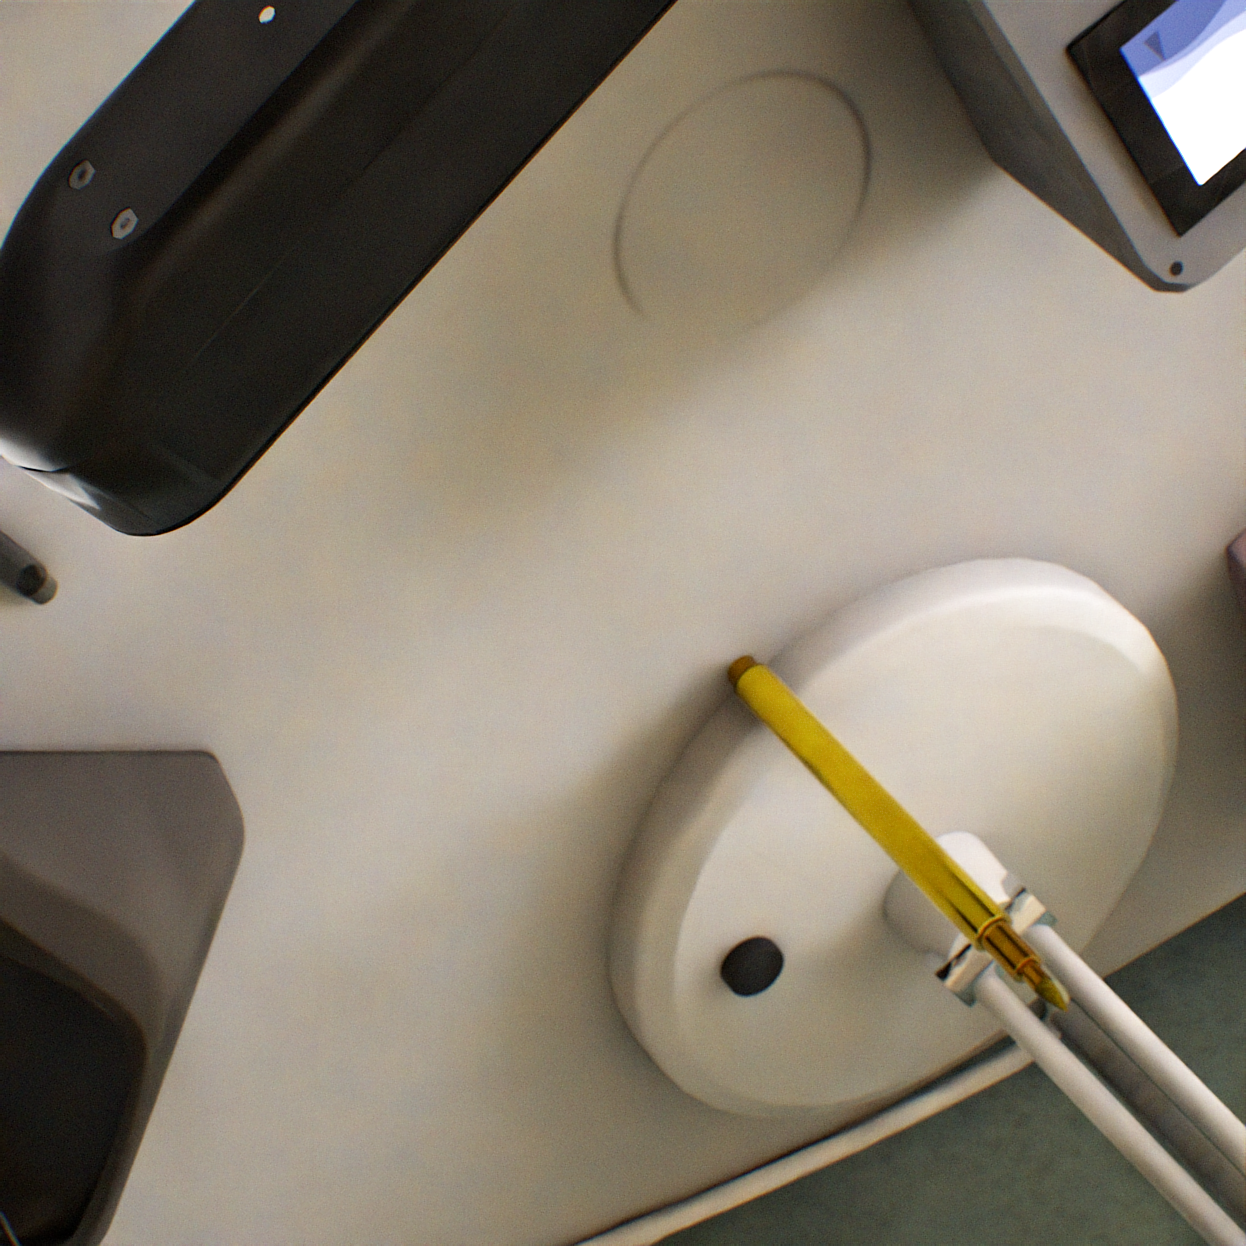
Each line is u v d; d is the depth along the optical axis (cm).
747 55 75.7
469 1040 88.9
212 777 77.9
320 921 83.7
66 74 67.1
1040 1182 102.9
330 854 82.6
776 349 81.1
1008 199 82.3
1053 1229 101.6
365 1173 89.7
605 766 85.9
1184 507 92.0
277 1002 84.5
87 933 72.8
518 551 80.4
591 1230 96.0
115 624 75.3
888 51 77.7
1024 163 77.8
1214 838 101.2
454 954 86.8
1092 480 89.5
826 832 88.4
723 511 83.1
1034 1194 102.6
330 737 80.5
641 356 79.0
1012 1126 104.5
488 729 83.1
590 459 79.9
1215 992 106.9
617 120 74.8
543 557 80.9
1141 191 75.5
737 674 85.9
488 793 84.3
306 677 79.1
